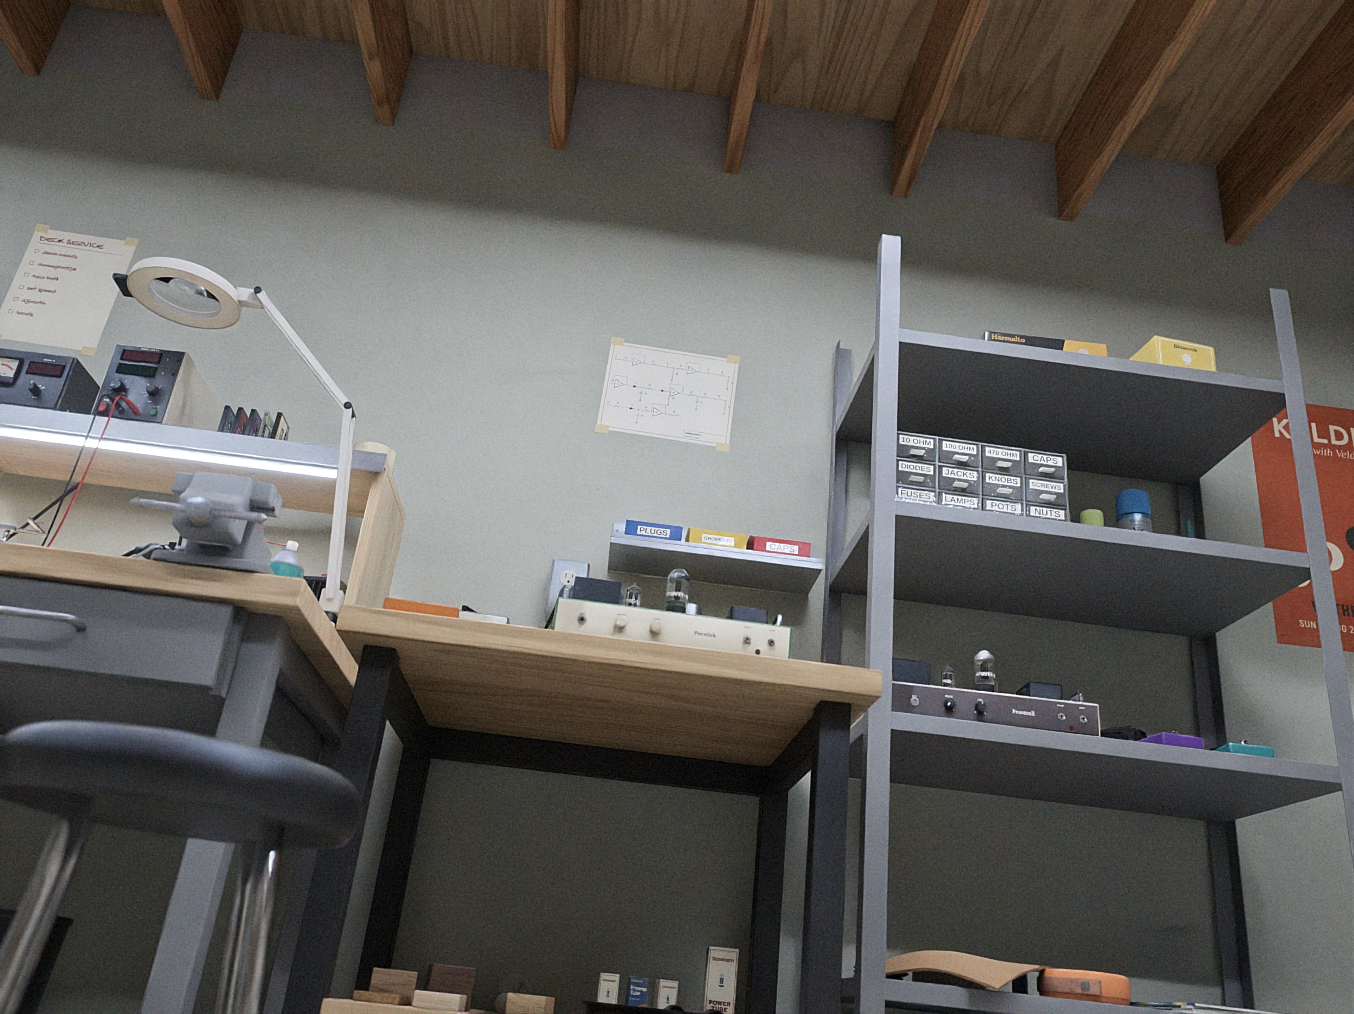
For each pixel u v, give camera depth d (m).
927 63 2.446
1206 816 2.062
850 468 2.355
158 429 1.925
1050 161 2.752
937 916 2.003
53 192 2.460
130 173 2.498
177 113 2.576
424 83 2.678
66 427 1.911
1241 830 2.115
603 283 2.490
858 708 1.586
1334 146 2.690
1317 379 2.555
